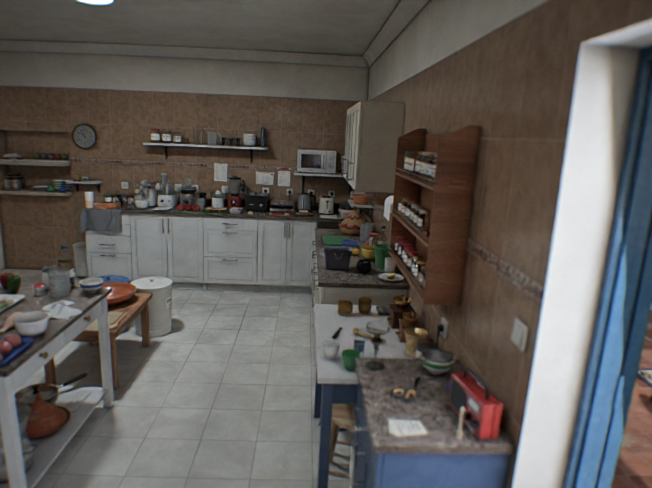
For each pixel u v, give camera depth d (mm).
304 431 2935
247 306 5008
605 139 1238
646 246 1289
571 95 1222
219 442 2785
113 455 2615
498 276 1653
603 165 1253
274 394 3339
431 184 2095
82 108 5475
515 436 1467
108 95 5456
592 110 1220
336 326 2644
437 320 2381
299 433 2912
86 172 5637
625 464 2733
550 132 1326
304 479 2518
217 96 5514
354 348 2262
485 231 1790
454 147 1891
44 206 5703
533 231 1409
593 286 1329
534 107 1427
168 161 5652
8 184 5511
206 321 4558
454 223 1960
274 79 5500
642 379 3778
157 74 5430
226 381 3480
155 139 5427
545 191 1345
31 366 2141
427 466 1484
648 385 3689
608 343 1324
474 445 1456
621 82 1207
